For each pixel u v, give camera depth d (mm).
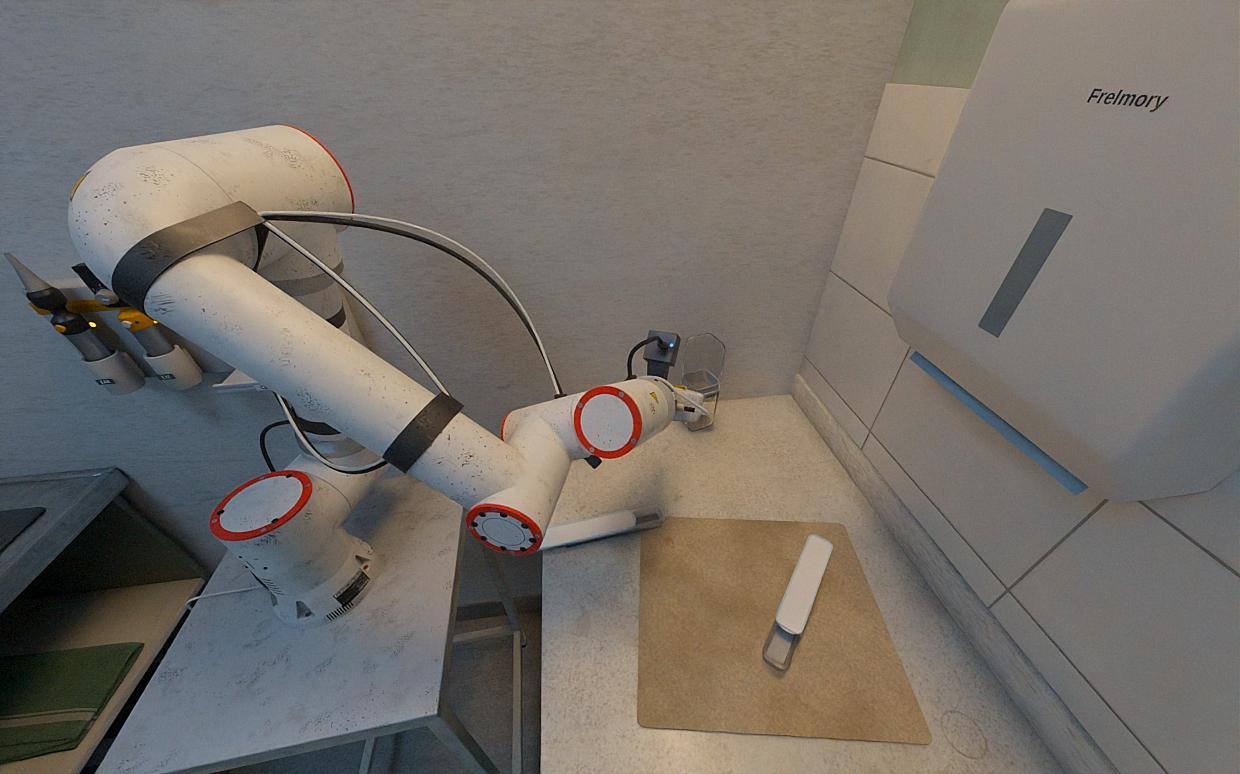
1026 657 529
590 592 660
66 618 1043
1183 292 273
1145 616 410
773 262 829
